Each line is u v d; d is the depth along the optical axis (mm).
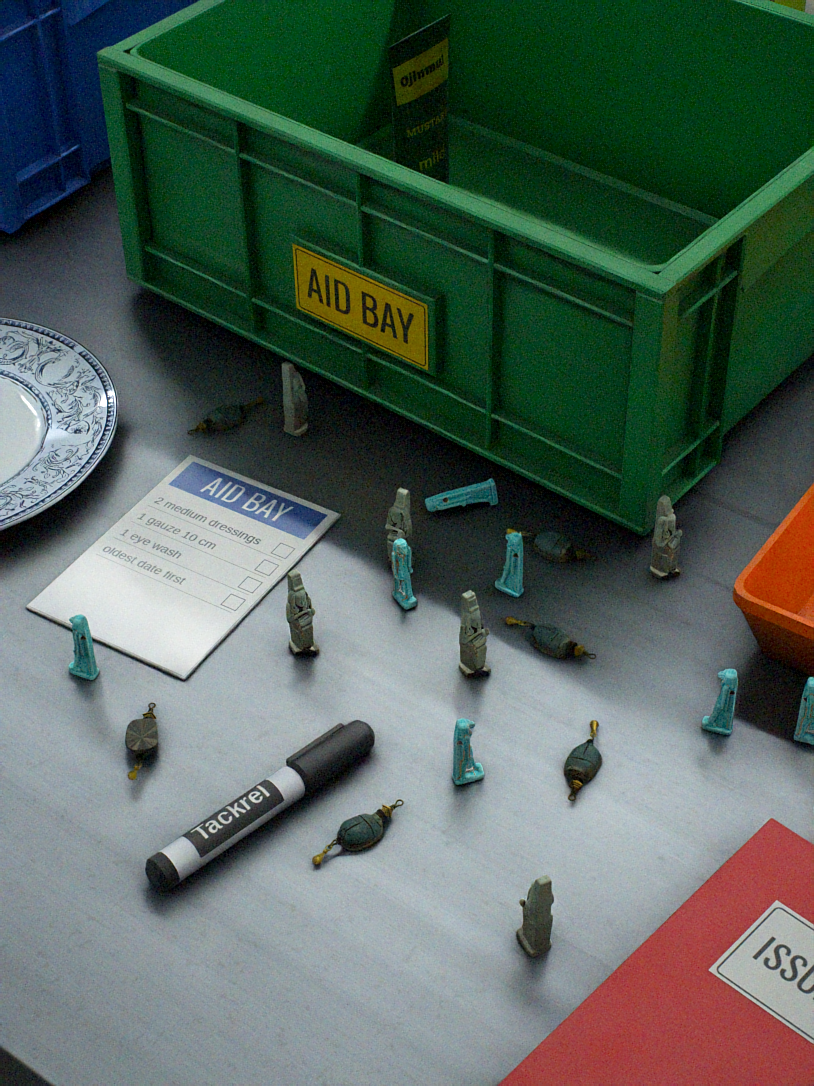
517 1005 820
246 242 1121
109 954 844
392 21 1300
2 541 1050
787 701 951
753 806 901
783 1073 775
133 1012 821
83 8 1236
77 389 1127
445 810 902
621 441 1014
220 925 854
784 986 806
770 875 850
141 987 830
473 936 848
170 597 1011
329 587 1018
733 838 886
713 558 1030
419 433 1115
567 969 834
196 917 858
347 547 1042
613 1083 773
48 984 832
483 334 1040
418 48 1113
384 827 895
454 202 985
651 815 898
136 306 1216
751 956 818
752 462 1090
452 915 856
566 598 1009
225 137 1093
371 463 1095
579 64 1254
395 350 1081
